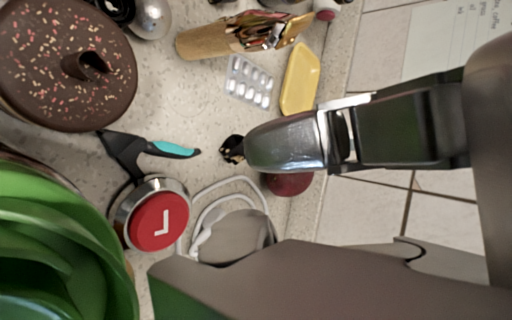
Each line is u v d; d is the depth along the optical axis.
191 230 0.357
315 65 0.508
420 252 0.094
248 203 0.436
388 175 0.445
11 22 0.147
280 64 0.450
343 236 0.474
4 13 0.145
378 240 0.438
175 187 0.288
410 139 0.073
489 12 0.395
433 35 0.436
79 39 0.171
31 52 0.155
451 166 0.070
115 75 0.190
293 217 0.522
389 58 0.476
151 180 0.275
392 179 0.440
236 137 0.379
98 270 0.092
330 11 0.473
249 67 0.387
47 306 0.063
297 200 0.523
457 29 0.417
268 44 0.229
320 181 0.499
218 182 0.375
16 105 0.154
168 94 0.306
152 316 0.329
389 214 0.434
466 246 0.368
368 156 0.086
